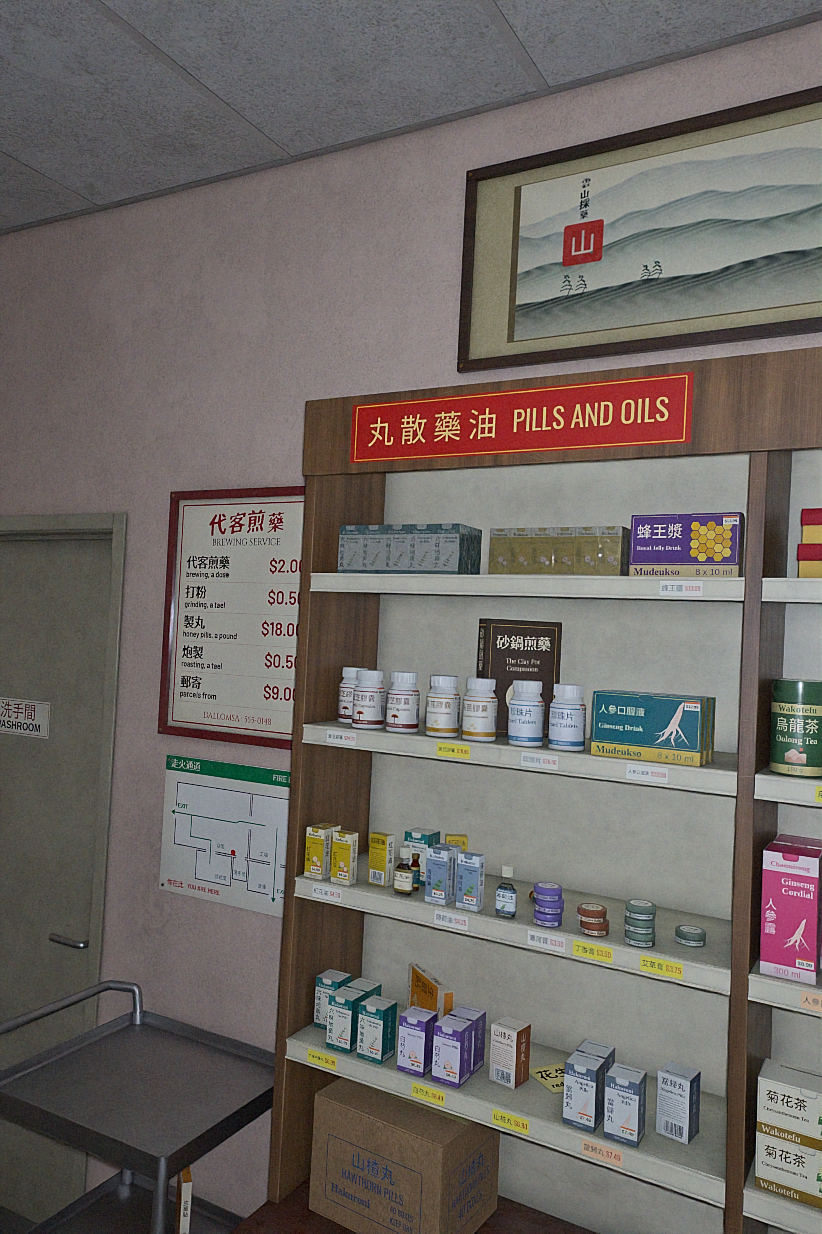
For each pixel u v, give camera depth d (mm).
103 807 2297
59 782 2517
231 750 2121
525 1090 1538
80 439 2408
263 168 2135
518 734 1502
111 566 2319
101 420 2373
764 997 1297
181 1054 2019
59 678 2535
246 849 2082
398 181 1963
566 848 1705
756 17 1571
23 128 2034
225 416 2171
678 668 1619
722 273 1620
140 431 2304
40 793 2551
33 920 2541
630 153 1711
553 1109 1482
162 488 2260
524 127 1825
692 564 1406
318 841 1685
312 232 2068
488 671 1631
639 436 1402
